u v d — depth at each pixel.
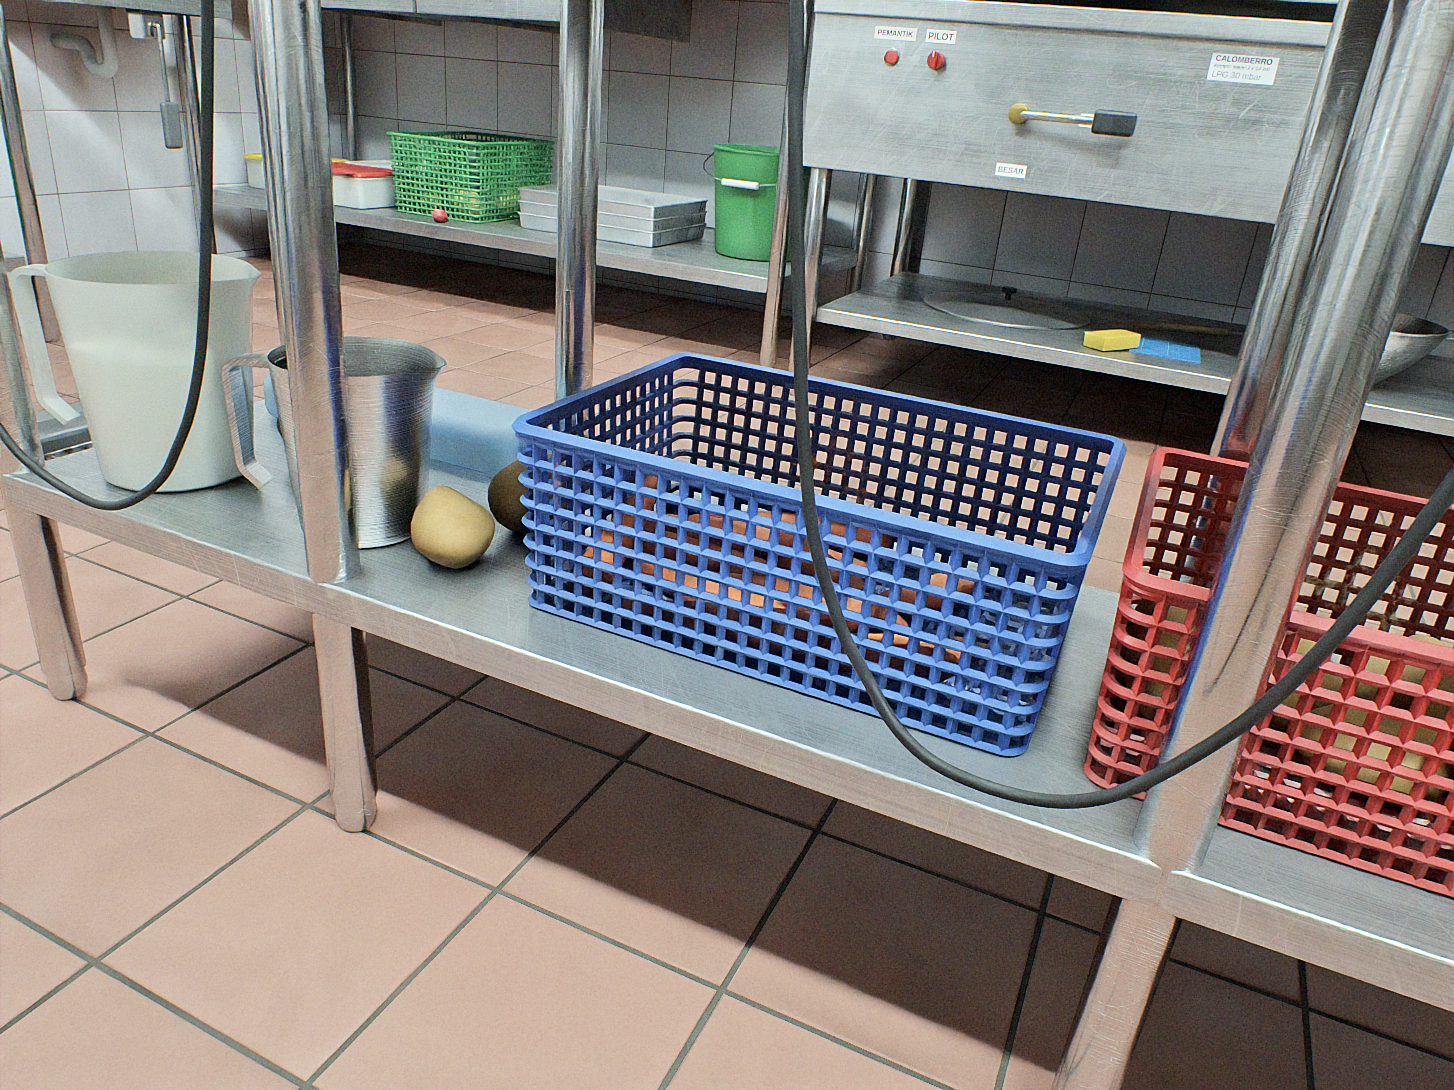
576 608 0.716
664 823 0.892
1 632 1.080
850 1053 0.691
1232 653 0.481
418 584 0.754
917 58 1.821
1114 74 1.698
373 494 0.777
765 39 2.709
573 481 0.672
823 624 0.659
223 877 0.789
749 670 0.672
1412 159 0.387
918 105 1.848
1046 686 0.595
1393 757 0.513
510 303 2.804
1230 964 0.793
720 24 2.746
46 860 0.788
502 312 2.693
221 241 3.033
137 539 0.823
